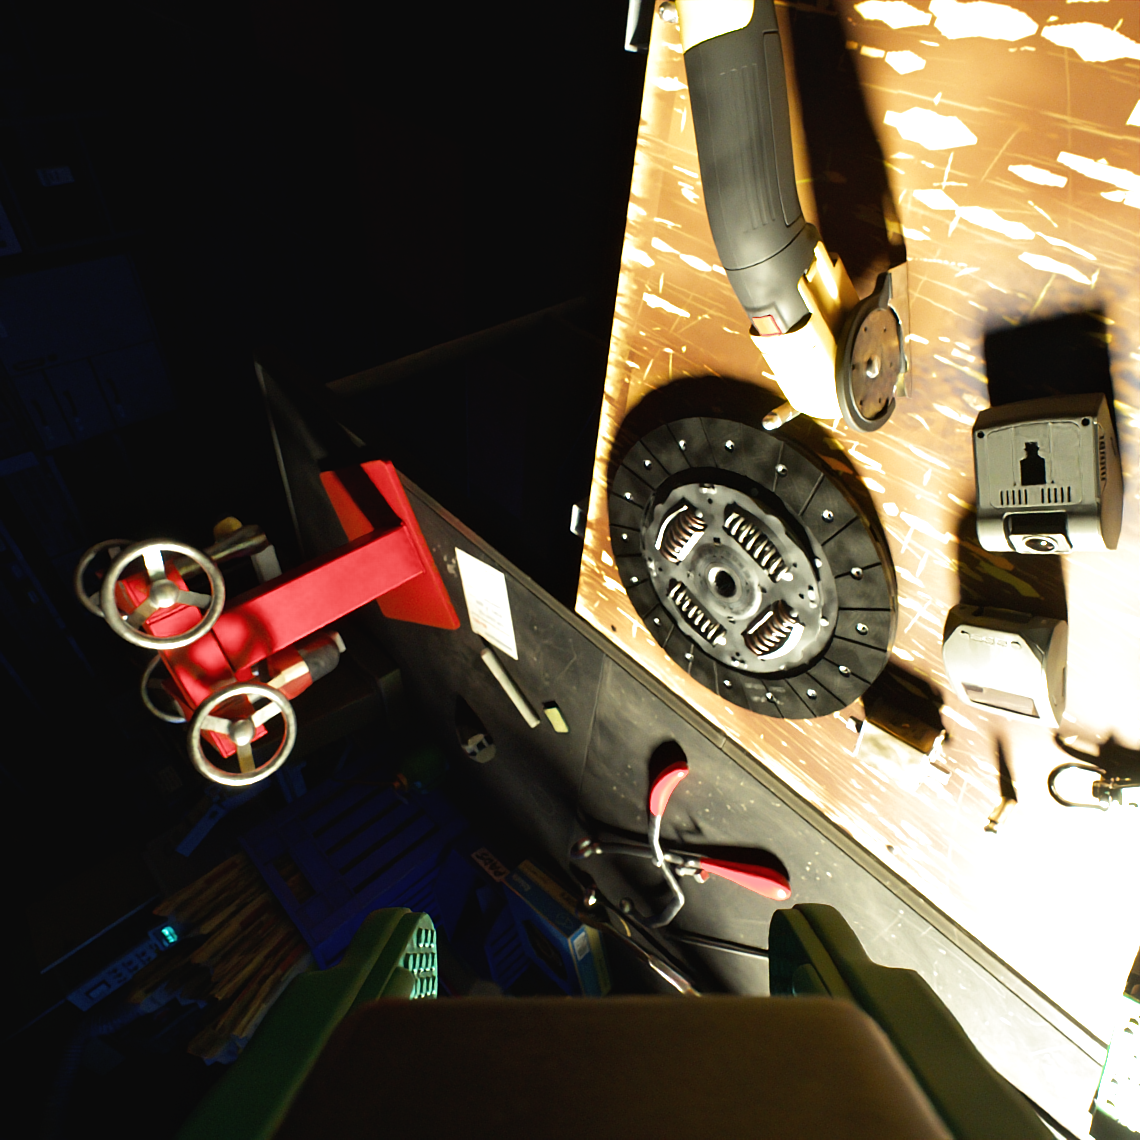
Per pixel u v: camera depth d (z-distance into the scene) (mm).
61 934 3788
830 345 390
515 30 1497
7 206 3263
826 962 106
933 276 410
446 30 1632
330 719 1414
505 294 1895
